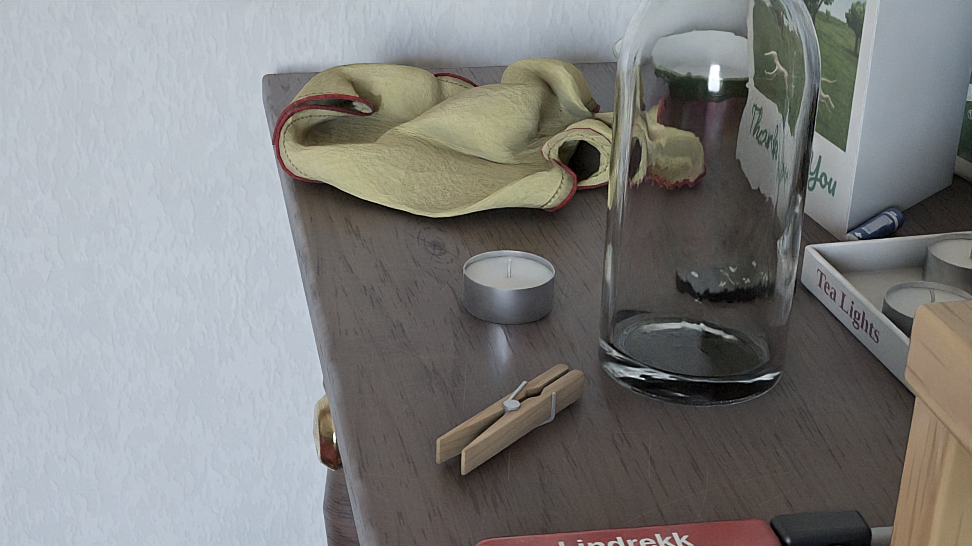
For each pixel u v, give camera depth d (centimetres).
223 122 94.1
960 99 75.9
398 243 69.8
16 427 100.2
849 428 56.3
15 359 98.1
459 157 77.1
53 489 102.7
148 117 93.1
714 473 53.3
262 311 100.2
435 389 57.9
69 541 104.7
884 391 58.8
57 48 90.2
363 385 58.0
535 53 96.3
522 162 77.6
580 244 70.3
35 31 89.5
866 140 69.6
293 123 77.2
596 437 55.2
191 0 90.5
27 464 101.5
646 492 52.1
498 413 54.5
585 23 96.1
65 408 100.3
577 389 57.0
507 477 52.7
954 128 76.5
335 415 57.5
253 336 100.8
